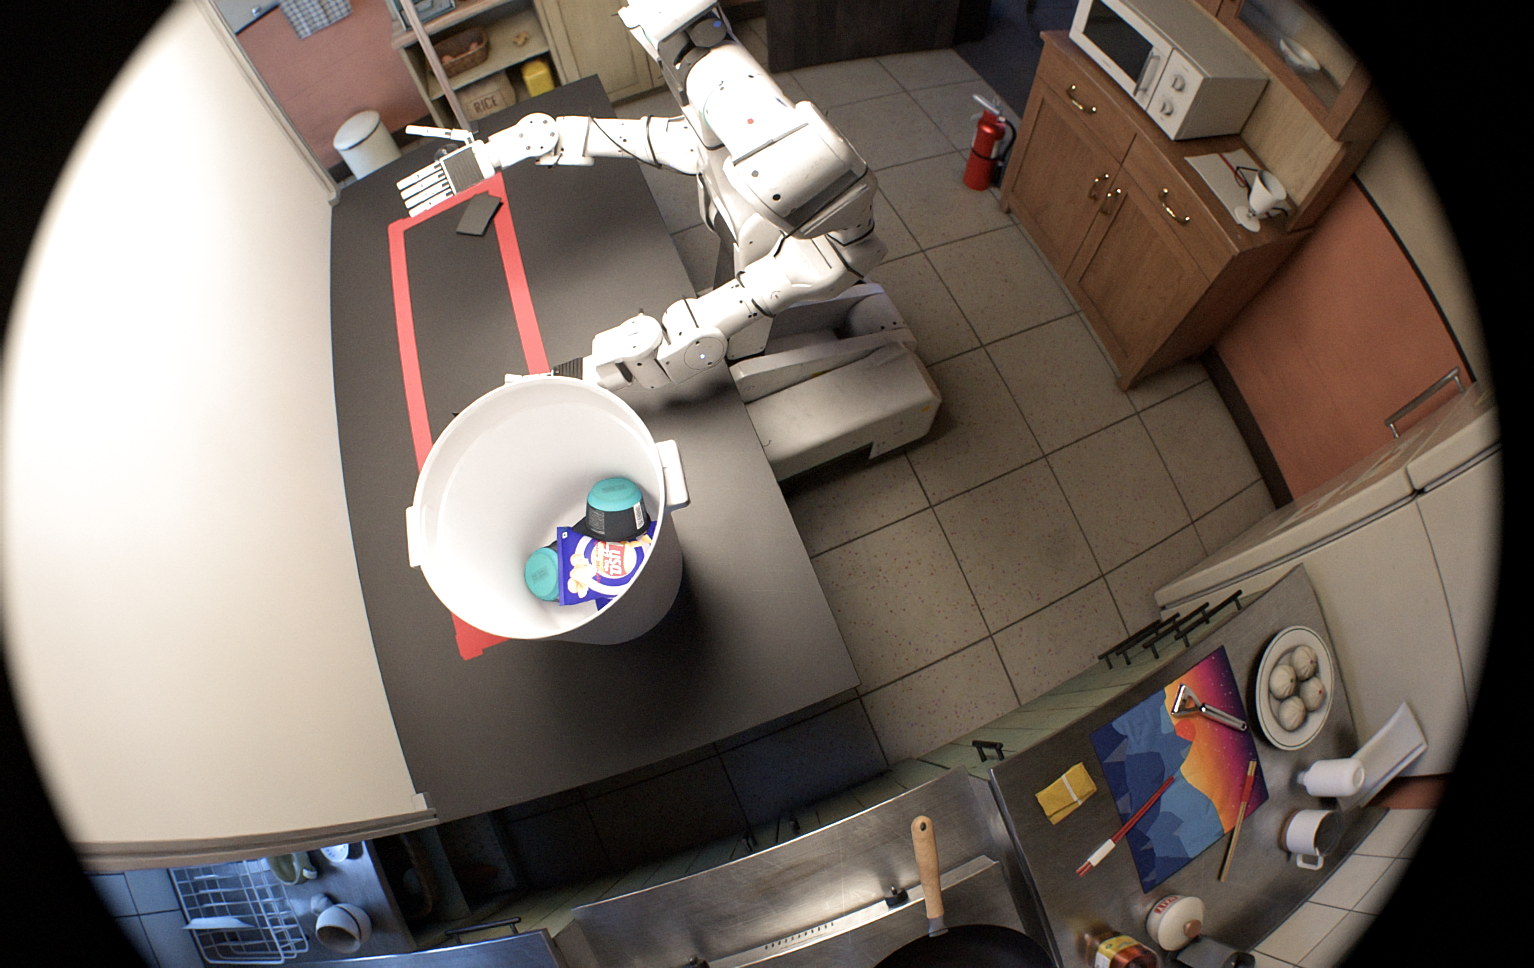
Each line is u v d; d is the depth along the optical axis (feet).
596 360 3.497
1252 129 4.203
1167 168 4.335
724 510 3.810
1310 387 5.016
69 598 1.378
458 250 4.509
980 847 3.544
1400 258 3.204
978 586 6.157
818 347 5.310
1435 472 2.151
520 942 3.042
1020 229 7.323
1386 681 2.795
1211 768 3.060
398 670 3.639
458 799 3.402
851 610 6.173
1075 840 3.041
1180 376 6.660
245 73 3.212
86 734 1.252
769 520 3.779
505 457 3.107
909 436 6.078
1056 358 6.794
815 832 3.651
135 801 1.363
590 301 4.273
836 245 3.250
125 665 1.593
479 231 4.491
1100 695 3.954
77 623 1.389
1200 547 6.084
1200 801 3.009
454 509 2.895
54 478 1.412
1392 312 3.546
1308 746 2.998
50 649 1.205
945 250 7.259
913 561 6.267
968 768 3.890
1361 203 3.400
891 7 7.487
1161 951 2.742
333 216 4.800
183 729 1.800
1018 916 3.072
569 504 3.797
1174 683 3.239
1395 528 2.584
